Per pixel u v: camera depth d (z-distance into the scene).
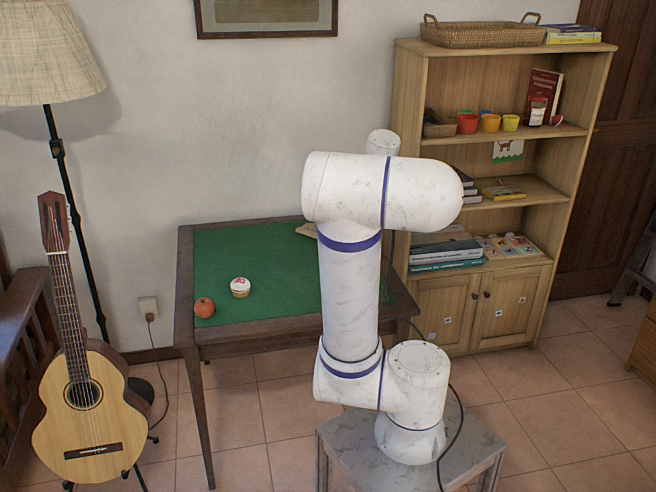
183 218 2.217
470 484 1.968
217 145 2.099
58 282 1.554
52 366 1.614
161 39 1.868
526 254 2.394
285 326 1.616
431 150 2.294
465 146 2.323
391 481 1.338
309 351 2.613
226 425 2.200
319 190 0.924
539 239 2.478
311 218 0.968
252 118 2.078
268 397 2.341
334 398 1.343
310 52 2.005
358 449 1.423
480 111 2.158
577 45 1.920
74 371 1.627
